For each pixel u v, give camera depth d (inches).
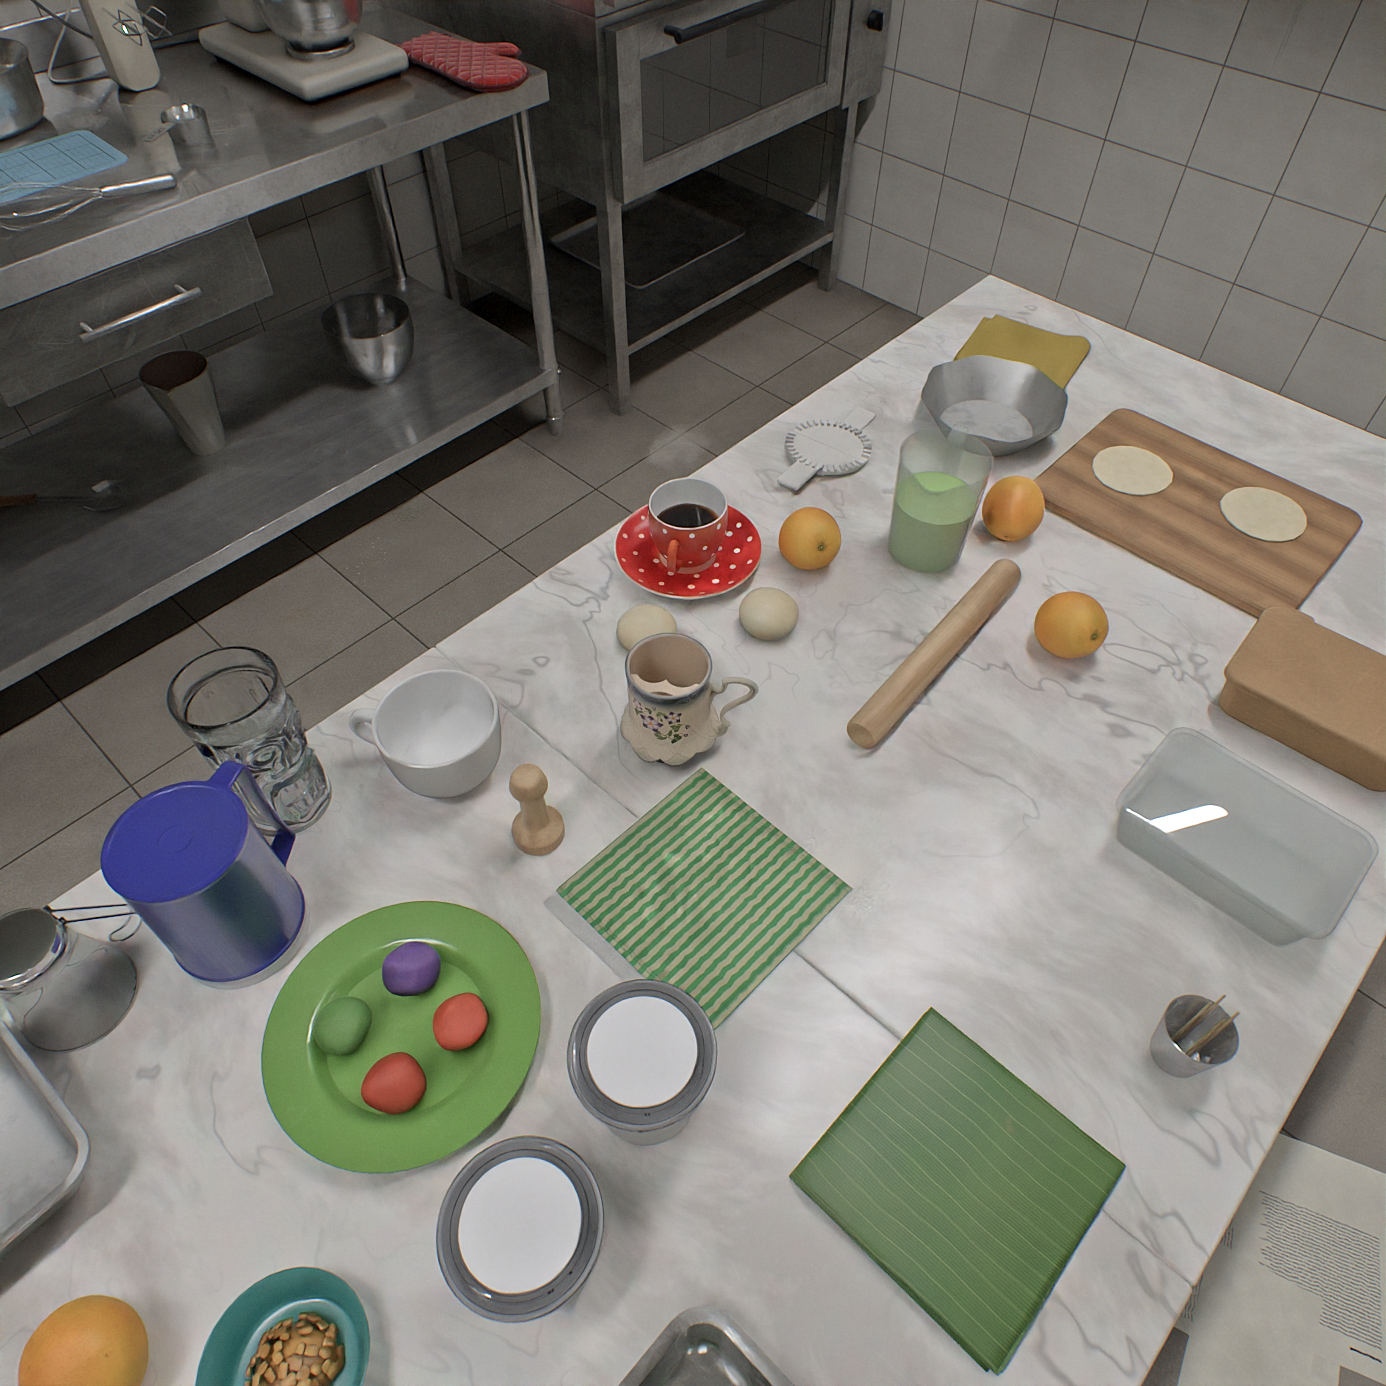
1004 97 94.49
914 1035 28.59
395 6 89.34
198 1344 24.22
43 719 77.71
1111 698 37.11
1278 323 89.03
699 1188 26.47
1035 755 35.45
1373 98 75.45
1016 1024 29.31
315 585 87.15
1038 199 97.80
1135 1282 25.15
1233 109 82.15
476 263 108.09
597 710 36.63
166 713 78.14
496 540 90.92
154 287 63.36
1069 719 36.48
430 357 95.61
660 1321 24.57
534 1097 27.93
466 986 29.85
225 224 64.51
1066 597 36.93
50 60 74.74
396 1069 27.01
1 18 72.10
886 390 49.45
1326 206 81.48
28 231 59.23
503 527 92.04
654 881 32.12
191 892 25.75
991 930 31.19
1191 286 92.42
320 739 35.73
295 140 67.40
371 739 34.43
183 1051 28.69
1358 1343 52.17
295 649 82.43
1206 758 35.40
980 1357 23.72
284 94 72.31
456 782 32.57
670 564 38.44
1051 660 38.28
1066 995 29.87
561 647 38.58
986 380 48.57
